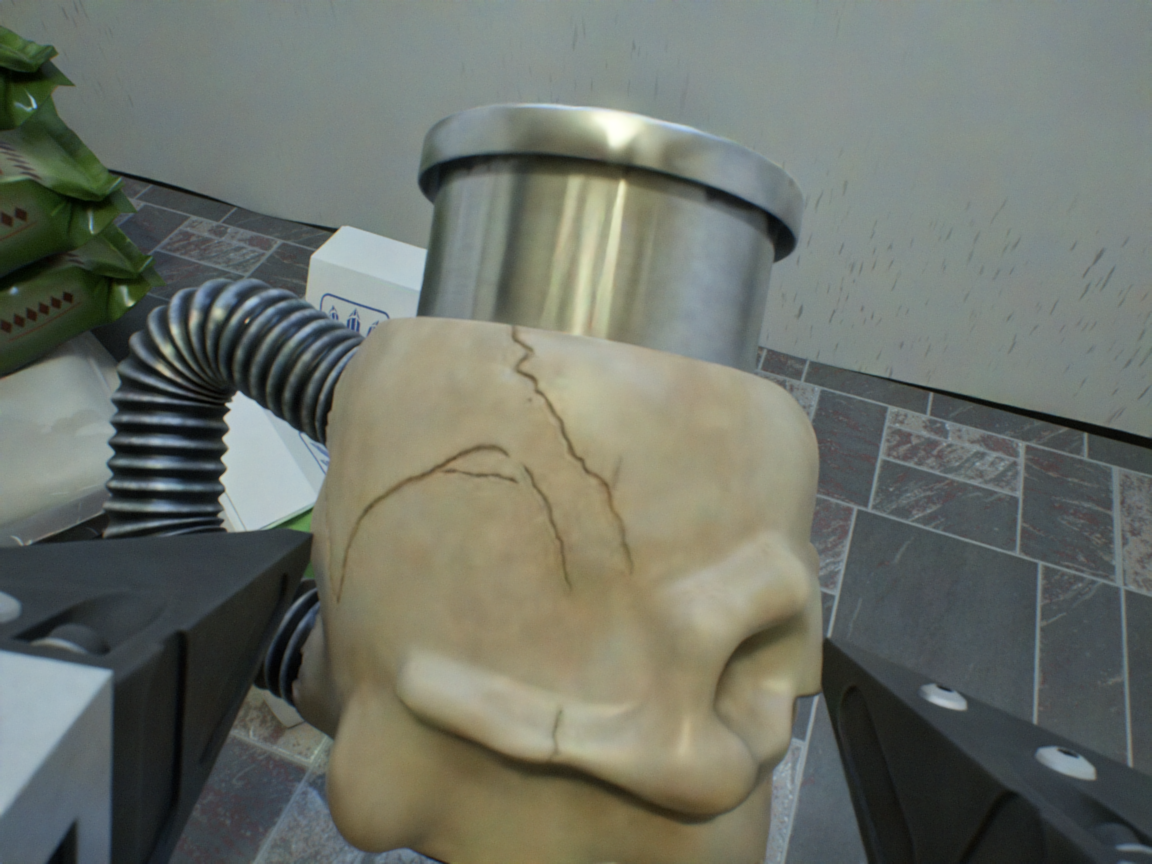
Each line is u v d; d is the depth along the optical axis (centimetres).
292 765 40.3
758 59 45.9
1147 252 46.2
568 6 48.2
